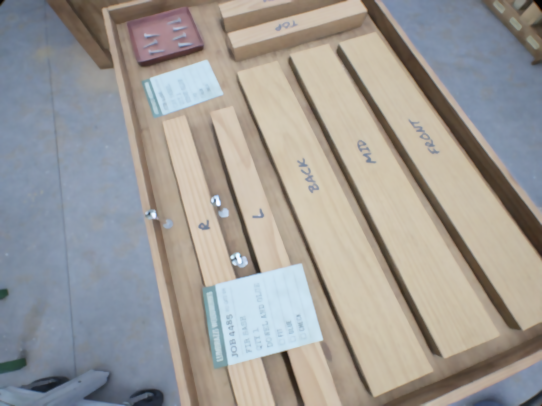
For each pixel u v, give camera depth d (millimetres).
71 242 1165
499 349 336
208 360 334
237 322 319
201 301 359
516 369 303
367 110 466
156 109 470
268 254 349
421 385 323
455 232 376
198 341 342
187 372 314
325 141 445
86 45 1362
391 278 367
